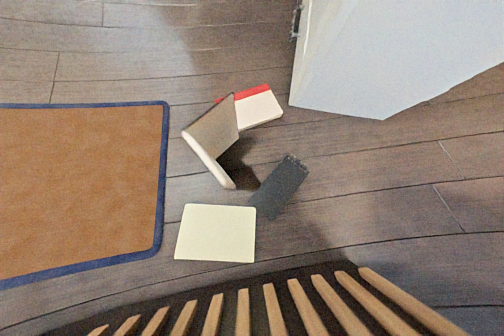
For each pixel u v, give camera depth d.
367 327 0.172
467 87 0.431
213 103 0.403
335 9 0.205
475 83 0.434
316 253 0.299
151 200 0.319
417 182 0.349
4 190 0.321
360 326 0.161
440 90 0.294
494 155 0.372
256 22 0.505
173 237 0.302
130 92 0.407
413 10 0.195
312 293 0.223
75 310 0.269
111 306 0.270
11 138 0.353
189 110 0.395
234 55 0.458
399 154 0.369
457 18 0.201
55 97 0.394
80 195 0.319
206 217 0.307
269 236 0.306
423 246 0.310
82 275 0.283
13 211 0.309
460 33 0.214
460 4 0.191
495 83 0.434
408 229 0.318
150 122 0.376
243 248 0.289
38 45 0.440
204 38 0.477
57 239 0.295
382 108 0.357
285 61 0.456
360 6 0.195
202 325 0.201
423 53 0.237
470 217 0.330
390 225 0.319
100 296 0.274
